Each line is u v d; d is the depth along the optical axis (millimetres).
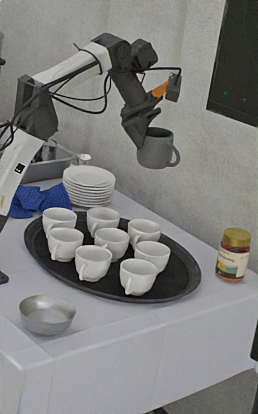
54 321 2047
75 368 1981
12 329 2007
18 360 1903
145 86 2829
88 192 2639
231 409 2754
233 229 2353
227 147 2603
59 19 3088
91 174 2701
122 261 2363
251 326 2359
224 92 1538
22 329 2013
